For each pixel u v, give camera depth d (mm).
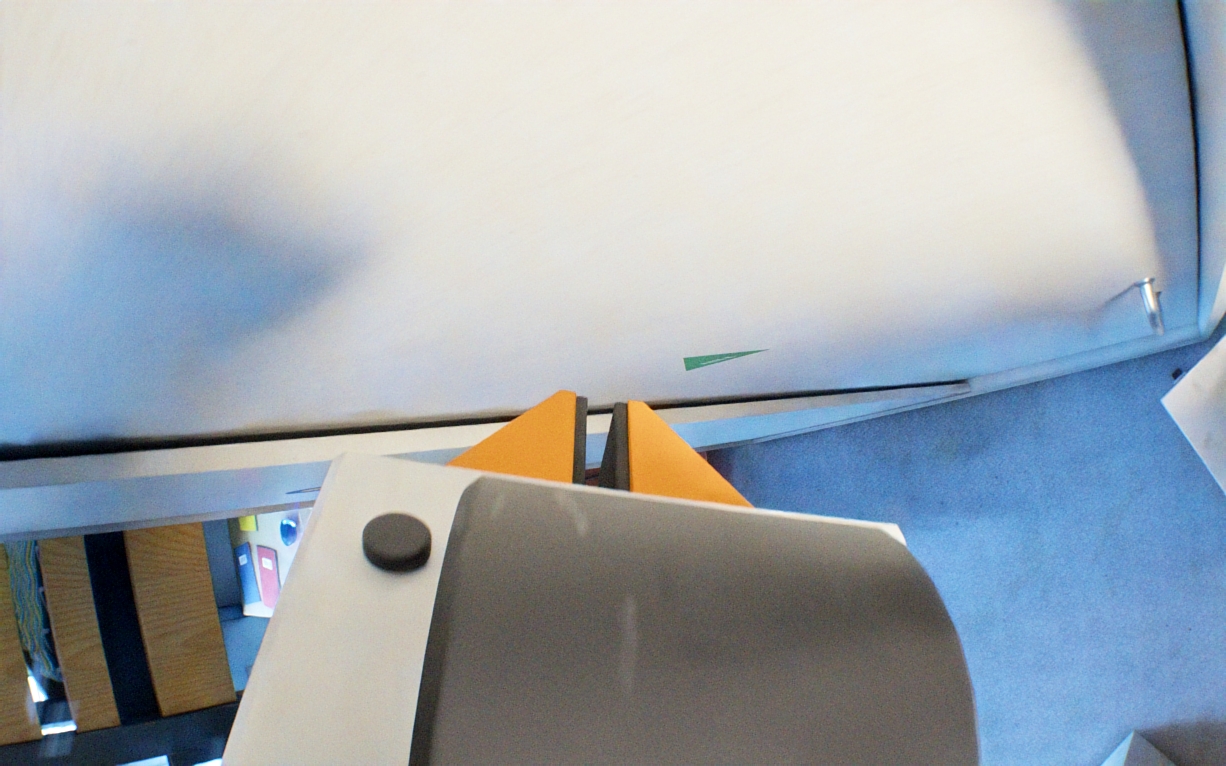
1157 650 1399
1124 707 1445
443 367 432
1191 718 1322
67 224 151
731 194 233
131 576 1011
